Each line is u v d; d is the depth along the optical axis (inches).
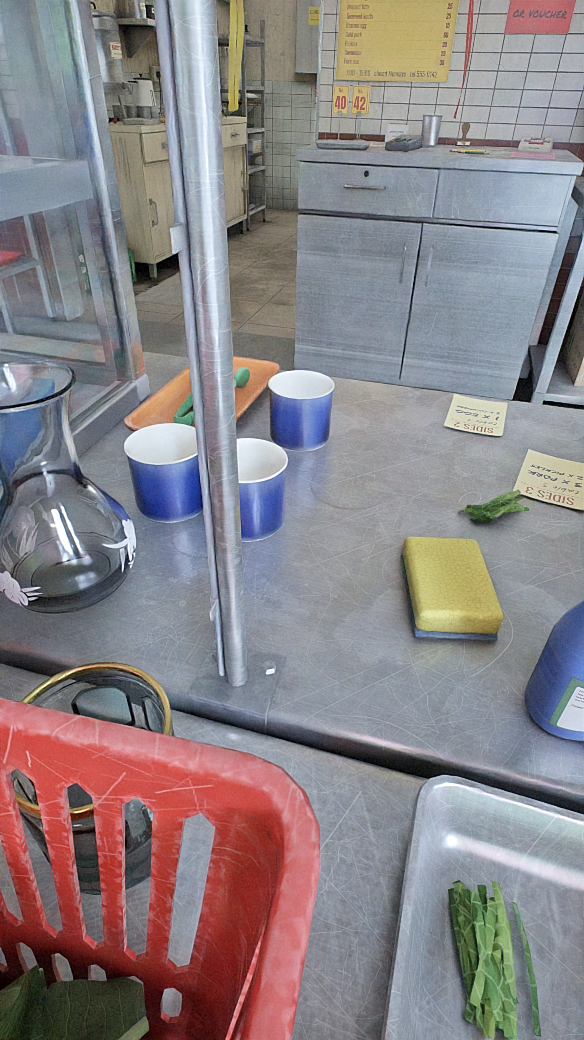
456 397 31.94
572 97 78.08
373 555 21.05
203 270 9.19
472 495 24.37
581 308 84.54
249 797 6.15
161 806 6.65
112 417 28.17
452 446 27.74
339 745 15.55
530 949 11.42
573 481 25.31
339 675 16.67
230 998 7.93
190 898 12.01
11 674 16.48
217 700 15.72
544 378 78.61
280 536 21.82
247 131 184.80
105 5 134.70
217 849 6.84
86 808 9.80
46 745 6.55
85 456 26.19
